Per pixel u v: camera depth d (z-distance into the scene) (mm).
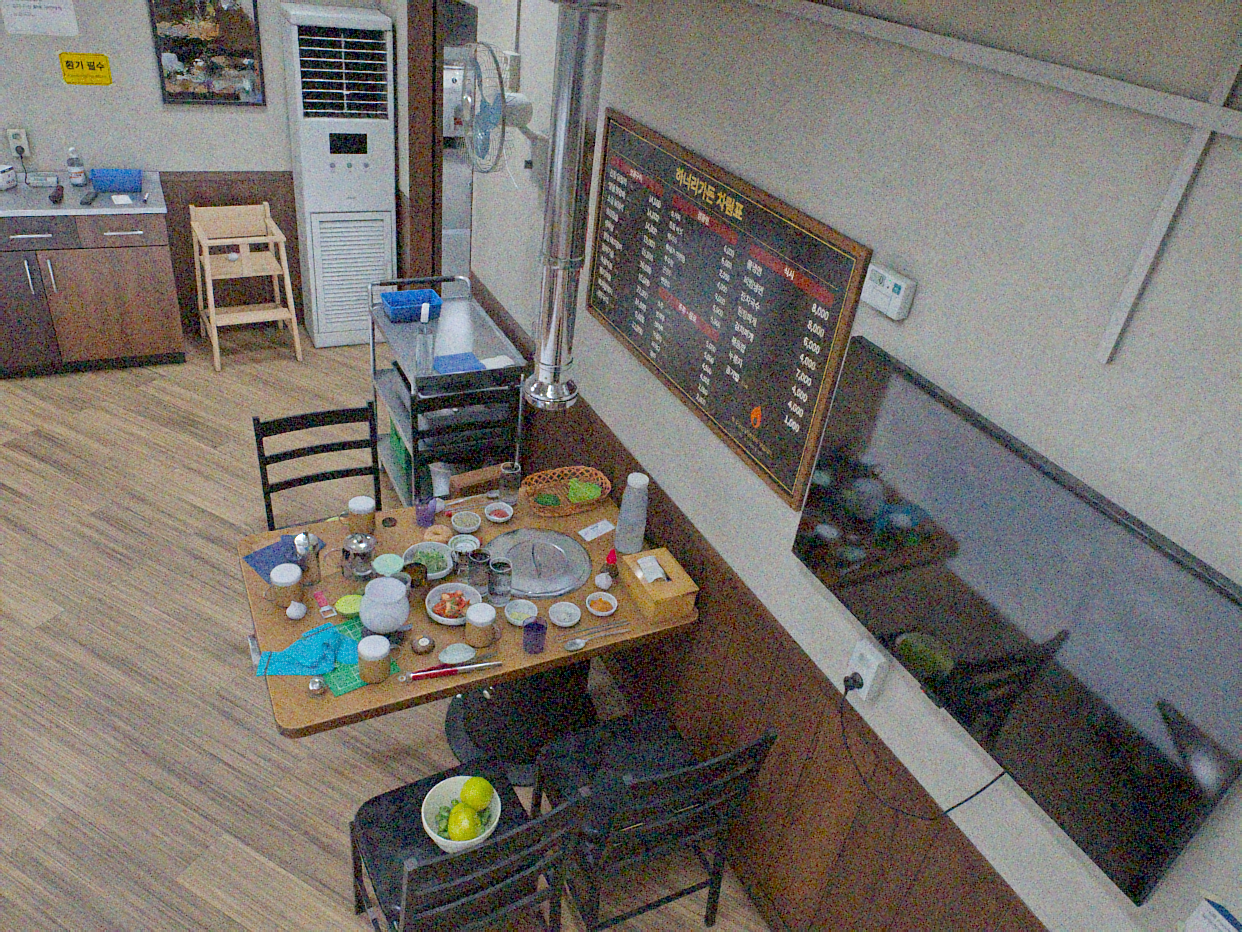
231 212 4928
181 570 3586
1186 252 1278
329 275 5126
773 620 2357
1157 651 1331
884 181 1773
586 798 1945
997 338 1591
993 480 1553
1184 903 1438
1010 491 1524
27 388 4565
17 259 4304
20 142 4392
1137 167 1322
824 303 1971
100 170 4604
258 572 2568
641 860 2313
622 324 2848
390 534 2791
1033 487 1482
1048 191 1457
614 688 3345
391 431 4165
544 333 2306
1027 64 1438
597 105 2025
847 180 1865
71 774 2763
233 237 5118
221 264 4906
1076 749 1486
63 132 4485
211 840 2640
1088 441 1463
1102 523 1379
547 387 2374
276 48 4714
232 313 4937
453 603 2512
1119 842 1440
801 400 2096
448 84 9109
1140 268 1327
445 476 3778
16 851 2538
